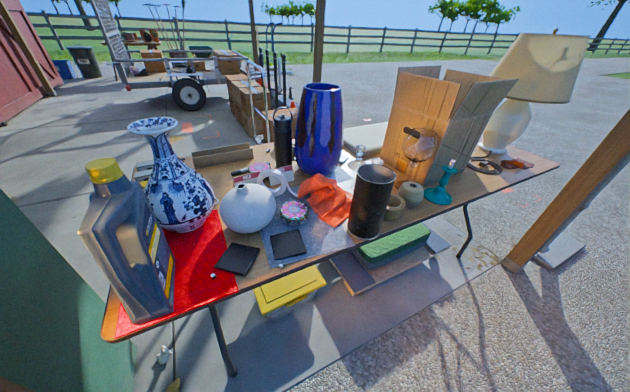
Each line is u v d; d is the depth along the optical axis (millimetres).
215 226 698
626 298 1383
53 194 1971
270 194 669
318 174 788
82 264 1431
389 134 1011
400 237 1370
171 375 1003
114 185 416
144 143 2829
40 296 628
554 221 1258
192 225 638
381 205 608
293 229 699
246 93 2787
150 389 963
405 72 858
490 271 1503
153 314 452
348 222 701
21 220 632
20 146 2647
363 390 987
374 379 1019
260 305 1103
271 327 1176
